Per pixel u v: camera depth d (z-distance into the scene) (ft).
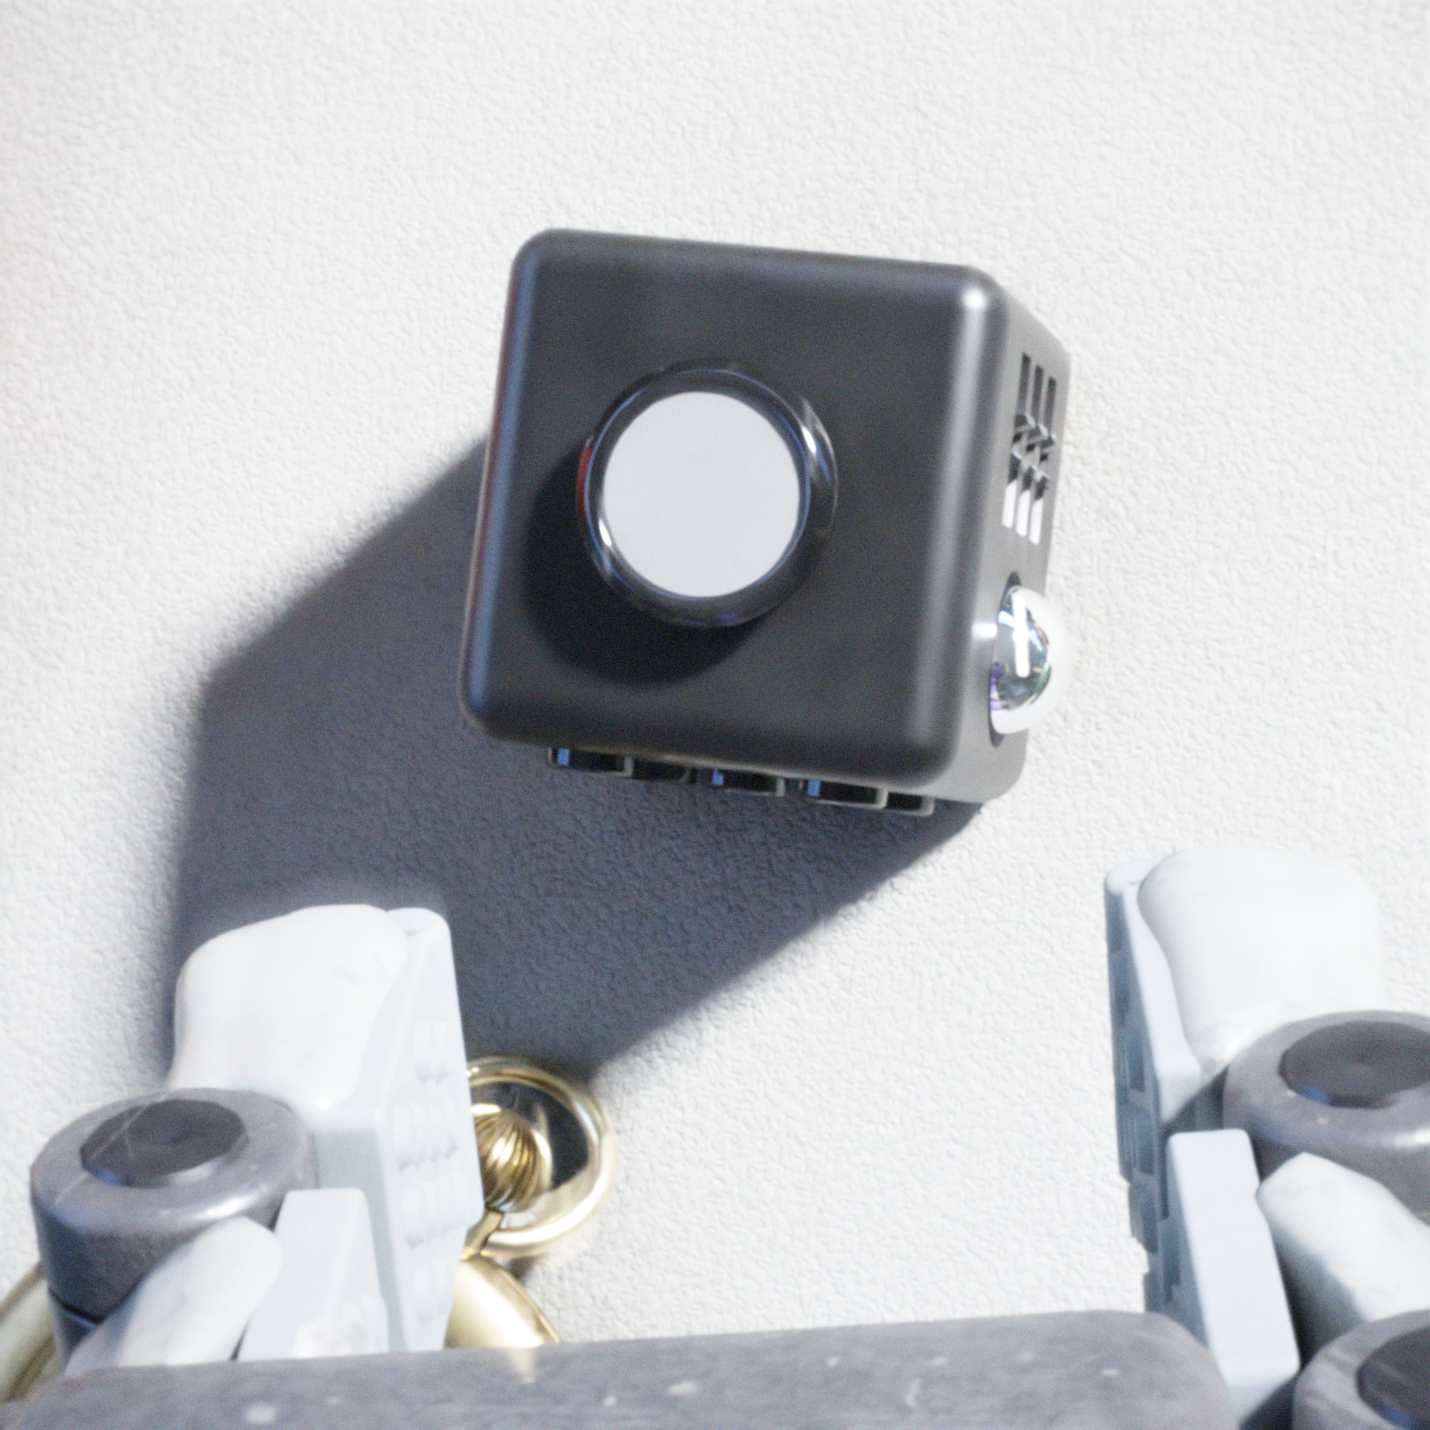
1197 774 0.941
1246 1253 0.561
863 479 0.849
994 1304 0.945
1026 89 0.958
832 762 0.850
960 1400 0.326
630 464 0.845
